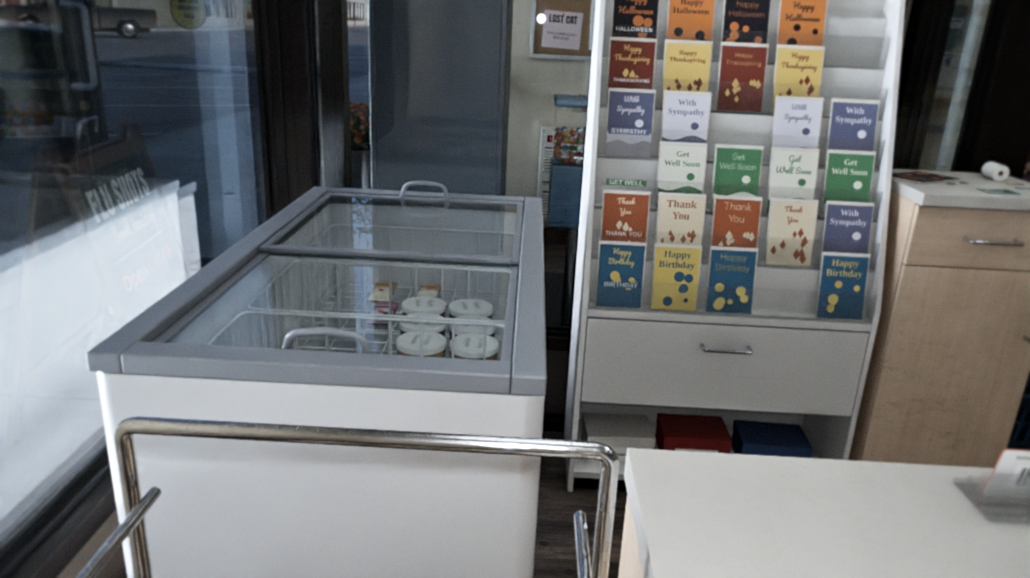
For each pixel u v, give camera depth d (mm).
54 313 2395
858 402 2096
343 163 2879
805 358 2057
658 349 2062
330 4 2684
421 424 1033
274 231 1614
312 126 2262
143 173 2566
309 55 2195
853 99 2007
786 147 2009
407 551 1103
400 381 1012
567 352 2492
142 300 2370
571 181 2480
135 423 574
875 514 646
